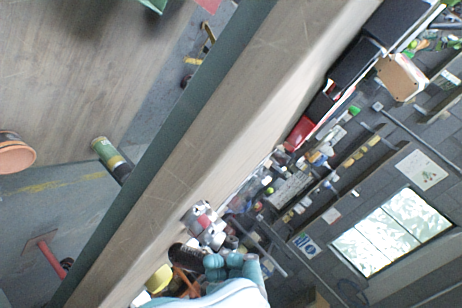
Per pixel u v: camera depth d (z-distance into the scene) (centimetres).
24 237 140.1
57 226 158.7
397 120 241.1
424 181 238.6
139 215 19.6
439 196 235.7
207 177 16.7
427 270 248.9
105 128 87.2
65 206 148.1
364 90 249.4
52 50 54.3
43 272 196.0
